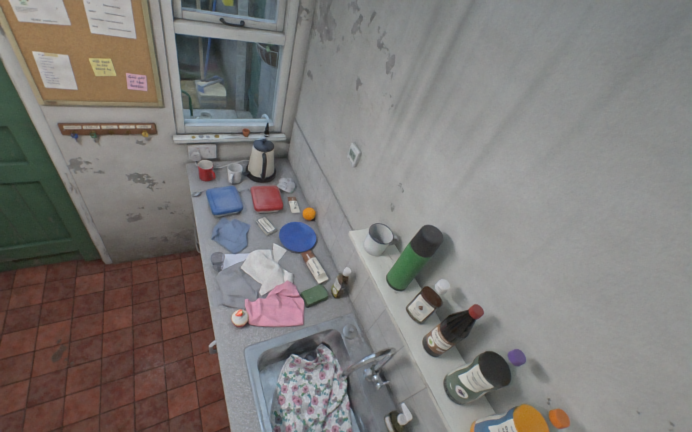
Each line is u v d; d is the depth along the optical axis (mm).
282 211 1786
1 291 1940
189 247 2421
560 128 615
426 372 869
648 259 523
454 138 850
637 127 514
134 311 2065
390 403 1263
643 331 541
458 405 833
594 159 572
